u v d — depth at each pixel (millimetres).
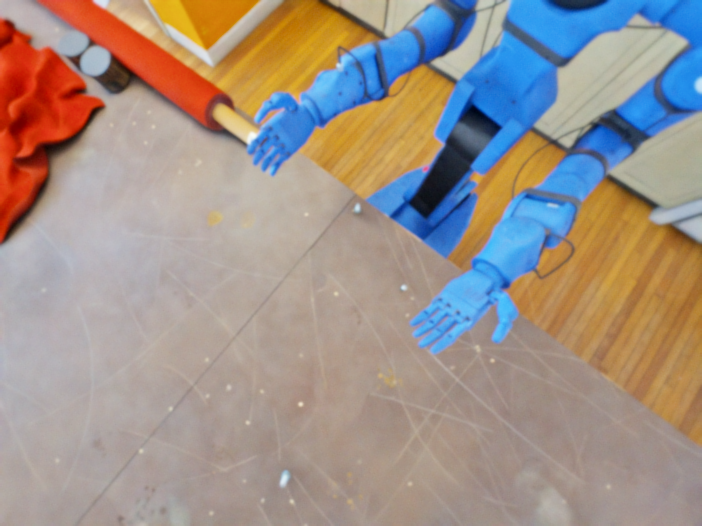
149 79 935
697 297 1668
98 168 967
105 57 952
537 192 503
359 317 841
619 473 740
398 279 862
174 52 2139
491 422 773
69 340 848
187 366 824
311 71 2070
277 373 814
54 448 786
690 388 1566
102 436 790
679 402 1553
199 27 1851
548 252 1747
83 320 859
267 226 908
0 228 926
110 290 877
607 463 745
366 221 903
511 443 761
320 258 881
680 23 326
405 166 1892
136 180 954
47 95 998
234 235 904
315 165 949
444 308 485
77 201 943
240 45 2136
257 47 2128
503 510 729
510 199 1826
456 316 469
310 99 535
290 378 810
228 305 858
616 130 537
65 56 987
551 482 740
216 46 2020
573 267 1724
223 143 975
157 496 755
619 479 737
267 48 2124
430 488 744
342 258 880
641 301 1672
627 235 1757
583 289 1695
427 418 780
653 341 1623
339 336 831
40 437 793
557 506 728
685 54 380
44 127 991
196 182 946
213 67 2100
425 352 816
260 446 775
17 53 1037
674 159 1461
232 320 848
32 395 817
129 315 859
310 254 885
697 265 1708
